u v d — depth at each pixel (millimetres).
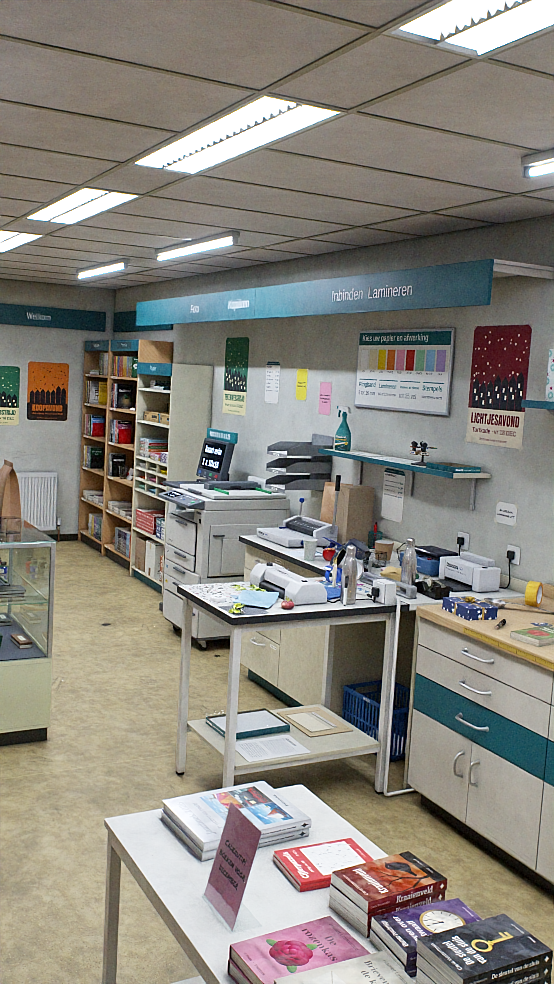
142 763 4463
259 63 2478
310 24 2185
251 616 3818
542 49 2261
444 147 3242
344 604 4075
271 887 2137
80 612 7128
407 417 5374
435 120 2918
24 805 3973
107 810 3970
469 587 4545
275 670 5385
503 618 3935
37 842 3672
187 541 6345
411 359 5312
